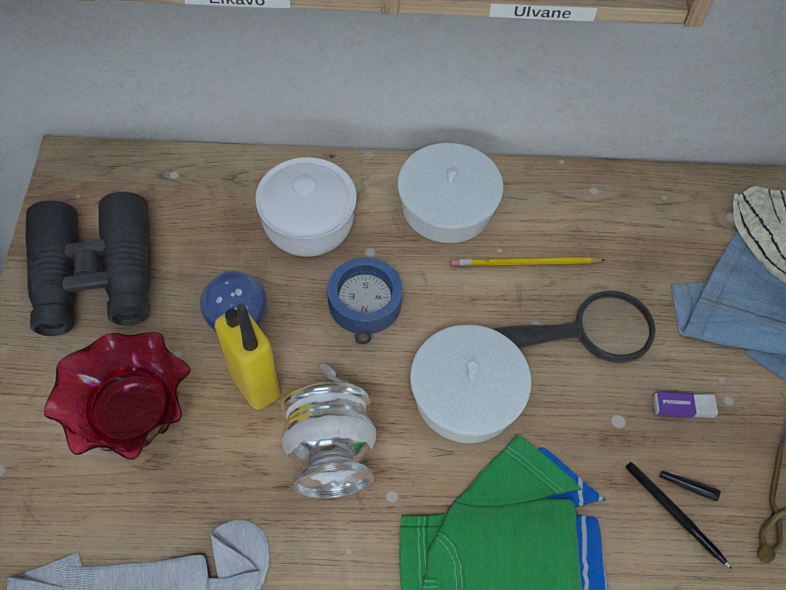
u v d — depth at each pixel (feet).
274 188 3.094
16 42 3.058
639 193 3.392
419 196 3.171
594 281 3.180
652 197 3.384
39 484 2.742
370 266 3.082
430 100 3.243
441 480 2.782
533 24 2.913
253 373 2.641
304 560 2.643
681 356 3.032
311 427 2.561
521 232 3.283
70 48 3.075
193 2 1.884
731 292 3.108
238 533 2.663
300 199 3.057
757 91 3.148
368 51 3.041
